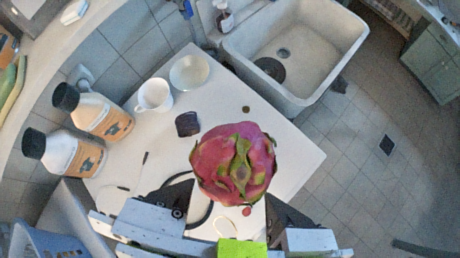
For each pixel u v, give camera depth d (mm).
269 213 170
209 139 149
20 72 154
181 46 721
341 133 1457
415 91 1494
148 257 89
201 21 687
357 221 1251
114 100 637
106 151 544
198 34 742
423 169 1279
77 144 415
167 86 511
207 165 141
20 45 198
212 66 607
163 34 609
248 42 881
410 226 1151
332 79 674
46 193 560
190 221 486
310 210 1320
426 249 712
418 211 1177
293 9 949
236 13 793
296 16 1016
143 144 555
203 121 560
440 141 1319
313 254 119
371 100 1509
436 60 1108
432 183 1223
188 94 587
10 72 143
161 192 145
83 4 169
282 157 516
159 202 129
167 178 523
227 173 128
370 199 1287
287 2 861
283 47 1014
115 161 547
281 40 1029
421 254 733
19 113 152
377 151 1386
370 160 1373
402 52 1514
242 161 119
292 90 943
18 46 197
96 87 533
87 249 467
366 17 1783
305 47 1008
